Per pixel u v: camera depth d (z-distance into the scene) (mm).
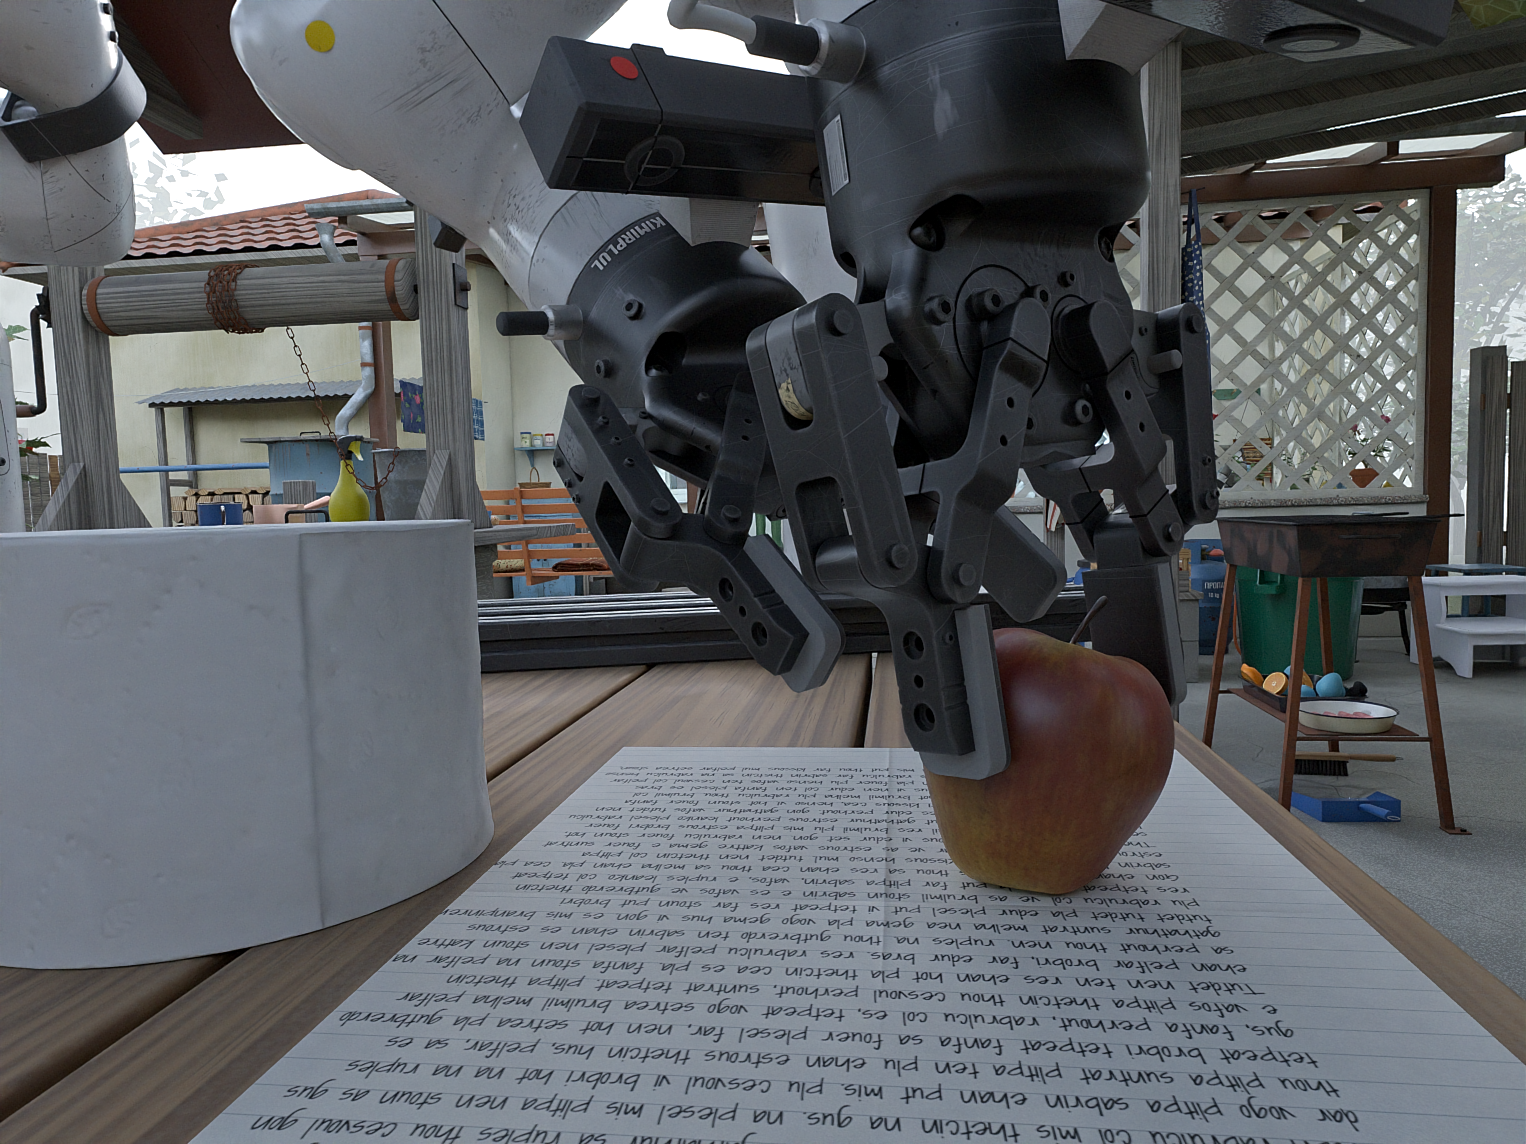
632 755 386
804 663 246
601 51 270
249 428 8287
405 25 307
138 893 216
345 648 235
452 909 242
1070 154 206
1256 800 310
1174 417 268
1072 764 221
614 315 313
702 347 311
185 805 218
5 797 215
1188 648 4398
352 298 2467
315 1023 190
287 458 5614
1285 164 5838
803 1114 157
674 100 275
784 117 298
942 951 212
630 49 277
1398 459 5534
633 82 270
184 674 216
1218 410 5644
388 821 245
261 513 2967
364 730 239
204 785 219
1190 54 3705
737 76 296
